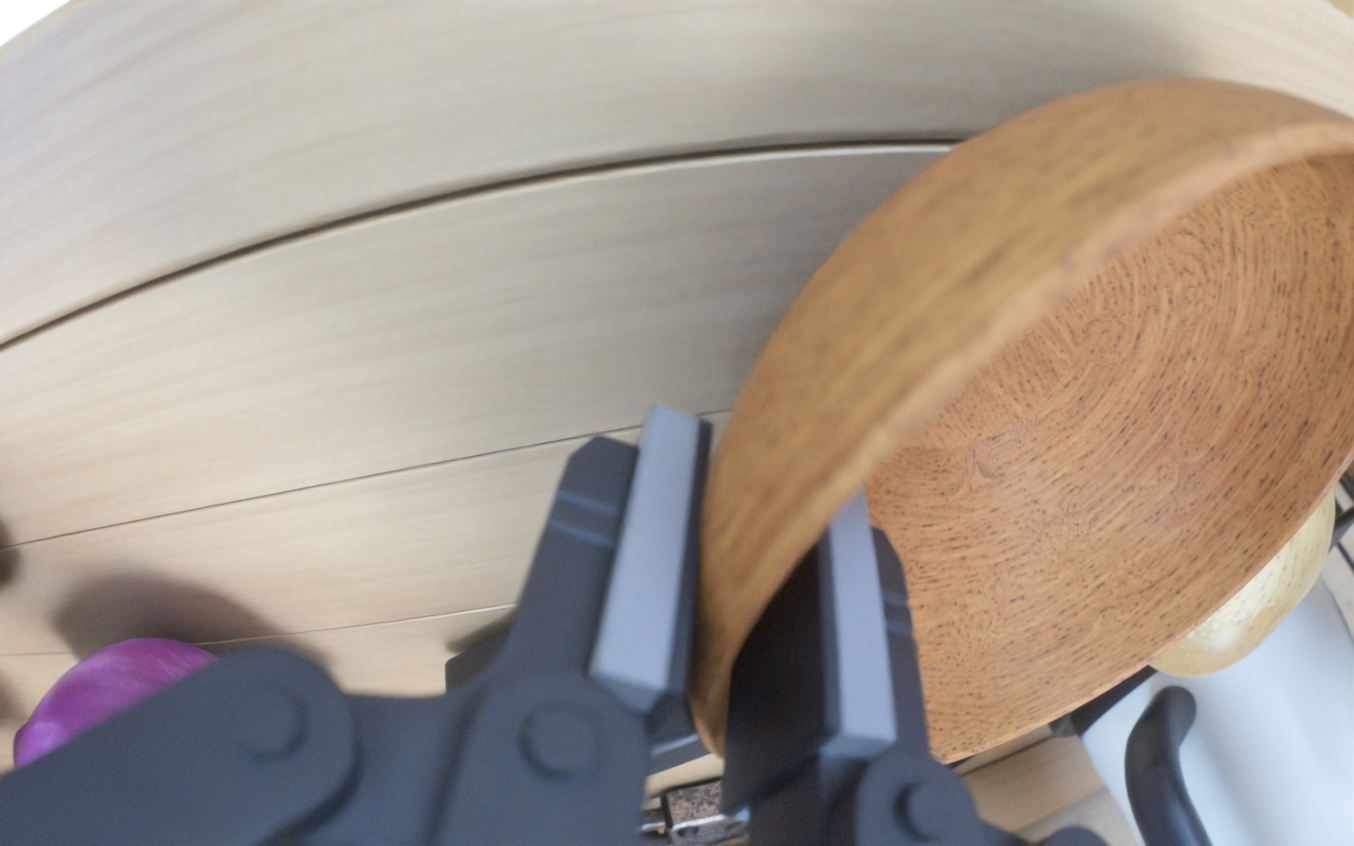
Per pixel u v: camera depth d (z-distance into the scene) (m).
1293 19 0.068
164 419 0.087
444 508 0.113
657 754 0.106
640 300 0.093
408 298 0.085
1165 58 0.075
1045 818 0.373
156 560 0.107
